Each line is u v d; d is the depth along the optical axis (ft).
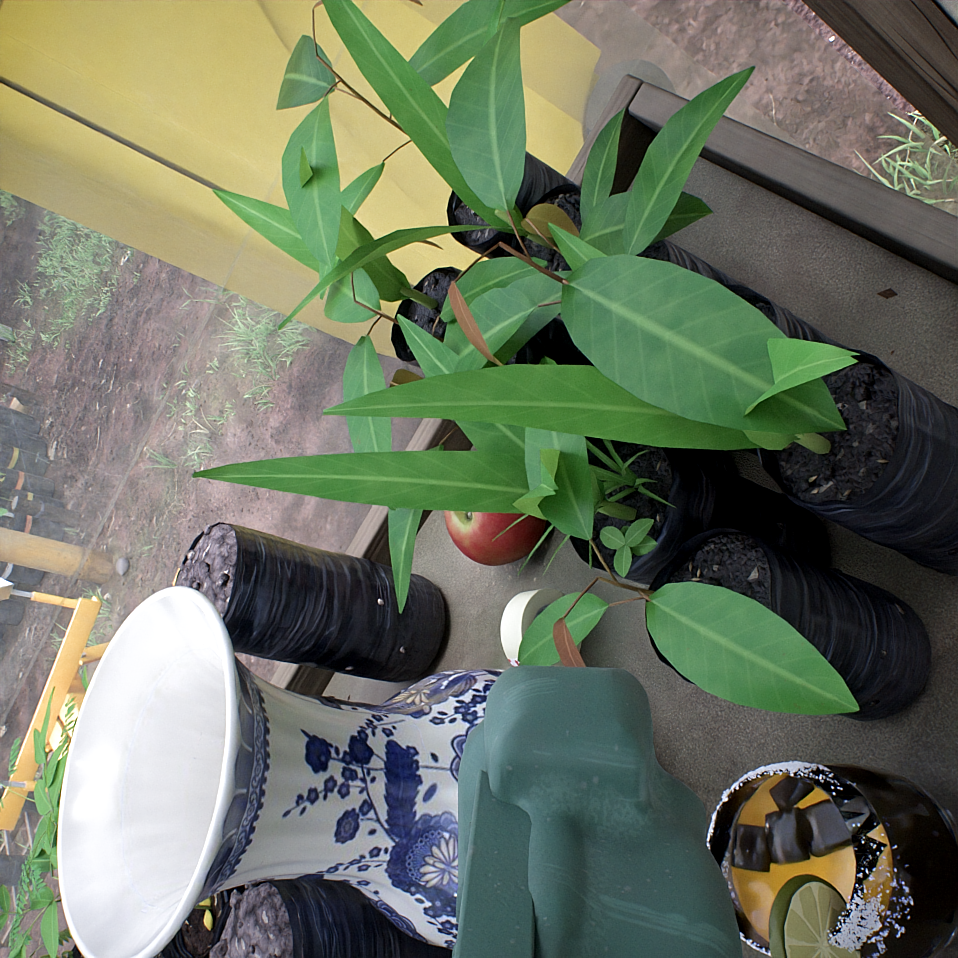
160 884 1.613
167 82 4.737
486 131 1.482
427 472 1.624
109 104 4.573
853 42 3.056
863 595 1.649
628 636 2.245
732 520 1.750
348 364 1.920
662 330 1.266
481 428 1.661
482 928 0.259
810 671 1.196
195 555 2.471
